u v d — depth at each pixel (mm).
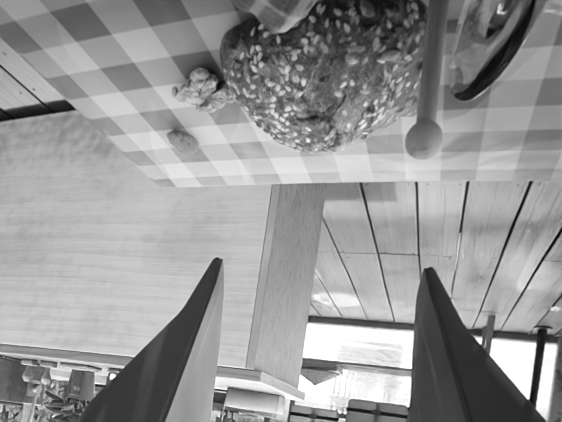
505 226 2039
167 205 1433
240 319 1331
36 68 328
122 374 133
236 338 1333
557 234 2059
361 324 4104
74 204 1562
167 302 1417
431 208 2006
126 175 1493
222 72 307
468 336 132
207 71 301
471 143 335
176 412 131
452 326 135
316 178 423
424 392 148
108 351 1483
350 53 238
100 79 331
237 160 415
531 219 1940
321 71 247
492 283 2735
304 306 1686
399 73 250
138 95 344
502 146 332
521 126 307
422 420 149
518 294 2832
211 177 452
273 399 1642
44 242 1600
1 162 1696
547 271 2422
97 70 322
